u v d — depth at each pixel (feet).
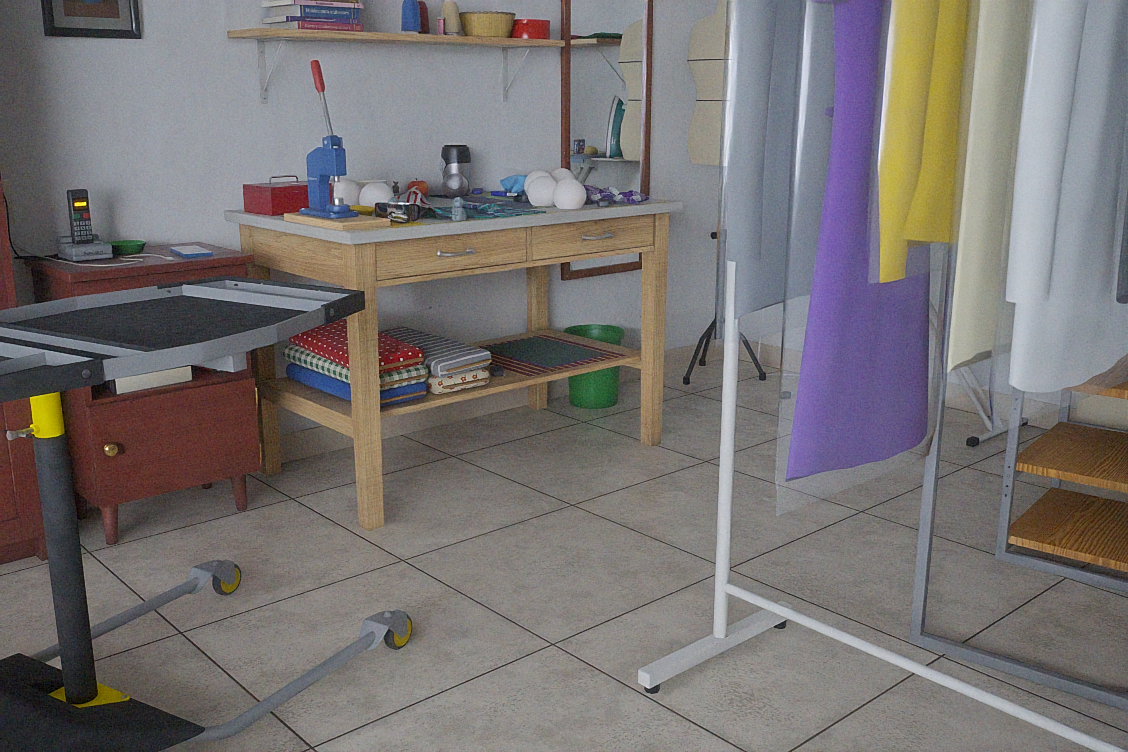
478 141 12.214
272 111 10.535
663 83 13.964
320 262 9.400
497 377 10.783
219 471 9.609
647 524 9.680
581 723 6.626
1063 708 6.786
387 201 10.058
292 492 10.457
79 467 9.183
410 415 12.259
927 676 6.155
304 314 6.362
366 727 6.585
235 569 8.316
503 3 12.089
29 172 9.203
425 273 9.423
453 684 7.063
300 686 6.624
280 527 9.615
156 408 9.121
